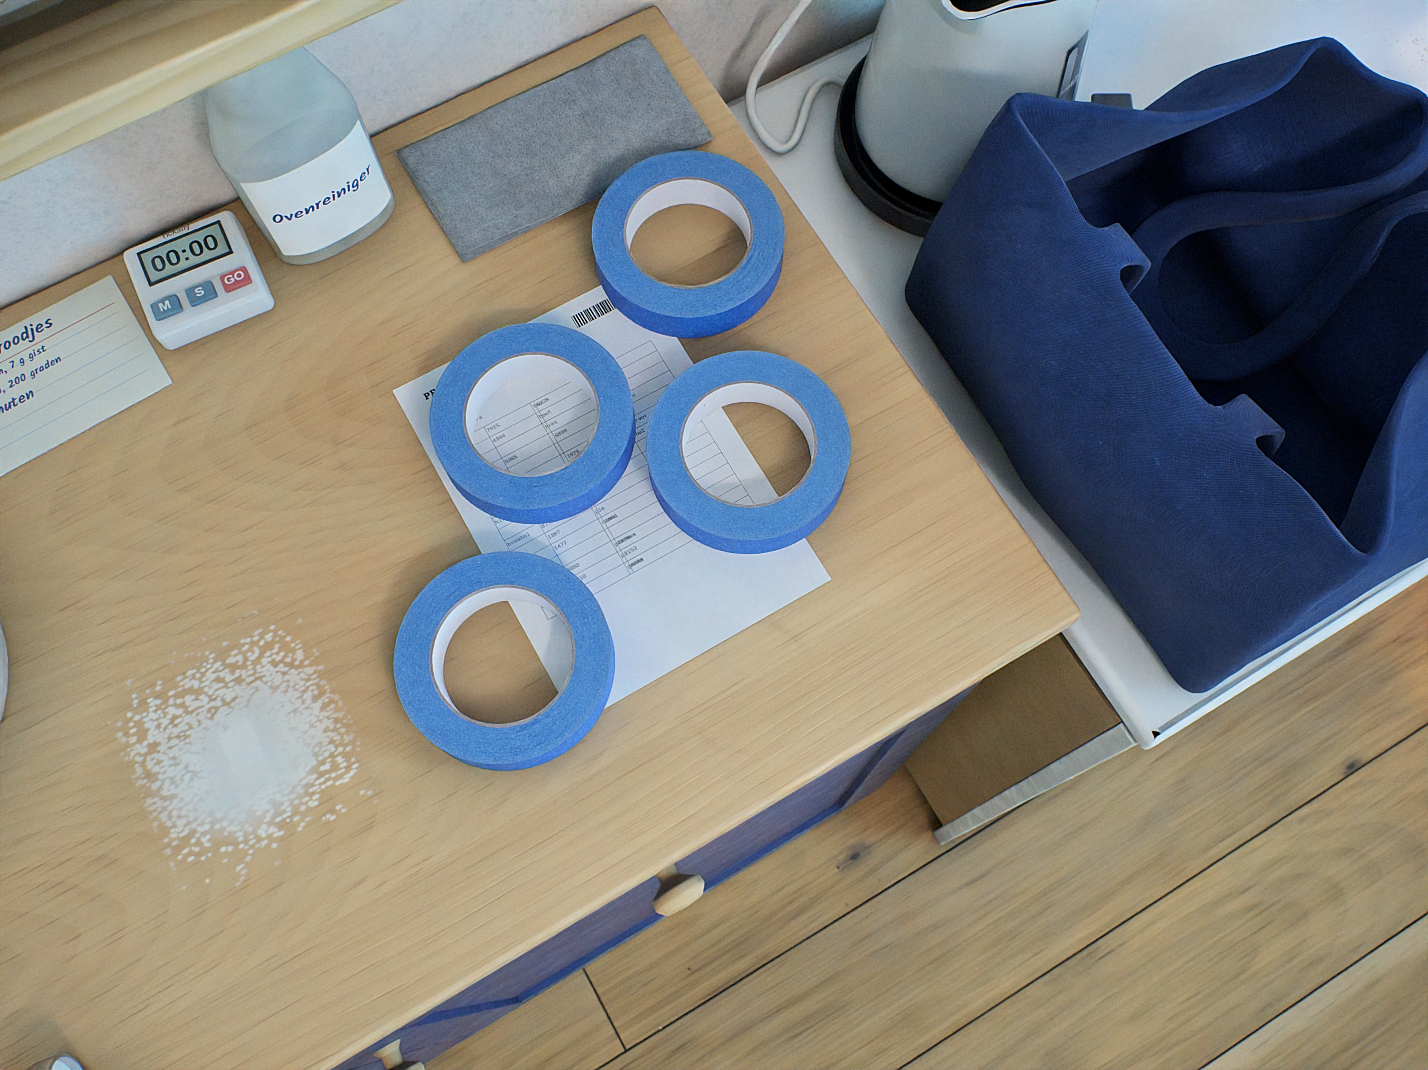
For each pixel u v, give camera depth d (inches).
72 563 28.49
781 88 37.97
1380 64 38.31
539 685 27.60
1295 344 32.22
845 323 30.52
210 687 27.57
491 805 26.75
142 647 27.85
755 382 28.83
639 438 29.49
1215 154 33.19
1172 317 35.30
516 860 26.38
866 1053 57.98
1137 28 38.73
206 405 29.77
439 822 26.63
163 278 29.92
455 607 27.07
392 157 32.04
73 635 27.94
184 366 30.10
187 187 30.77
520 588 27.21
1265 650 31.31
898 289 35.74
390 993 25.52
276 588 28.31
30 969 25.66
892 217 35.99
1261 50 38.47
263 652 27.82
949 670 27.73
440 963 25.71
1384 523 24.33
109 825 26.60
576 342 29.15
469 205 31.31
